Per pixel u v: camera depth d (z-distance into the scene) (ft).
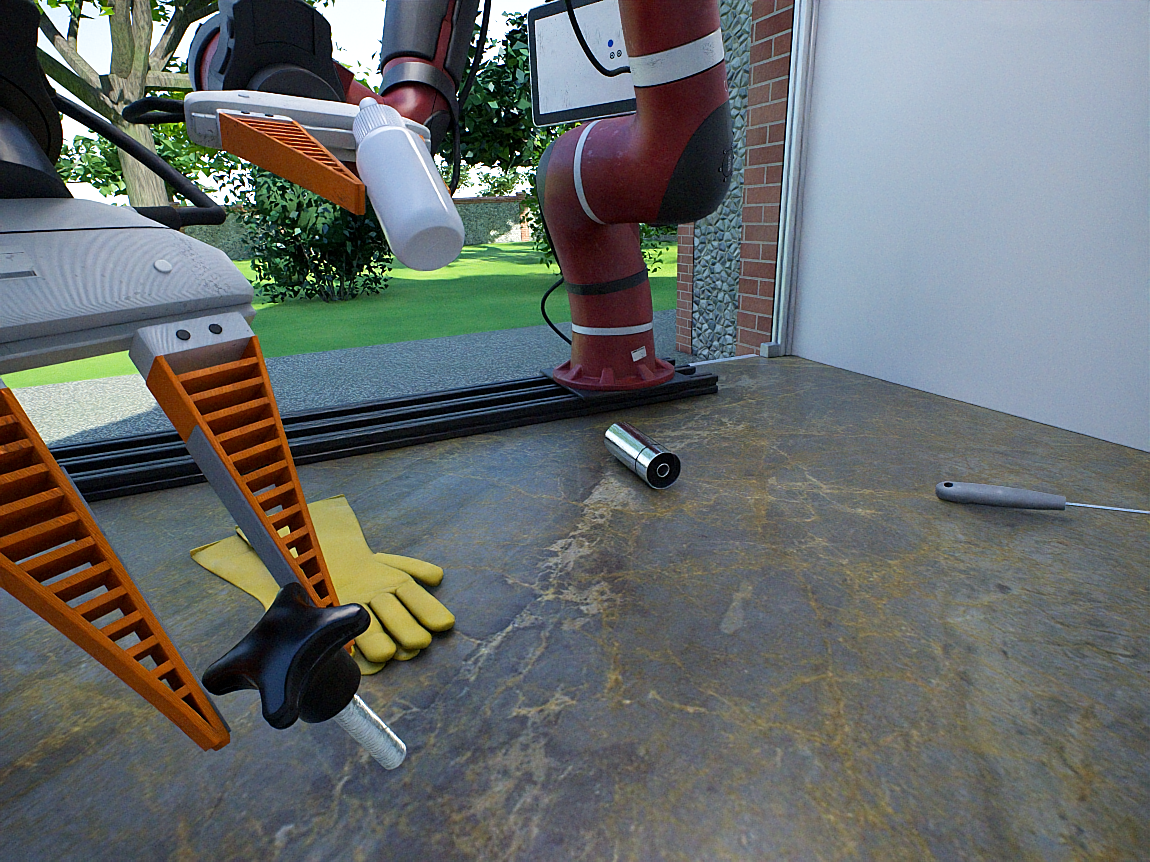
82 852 1.055
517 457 2.671
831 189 3.680
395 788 1.149
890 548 1.862
